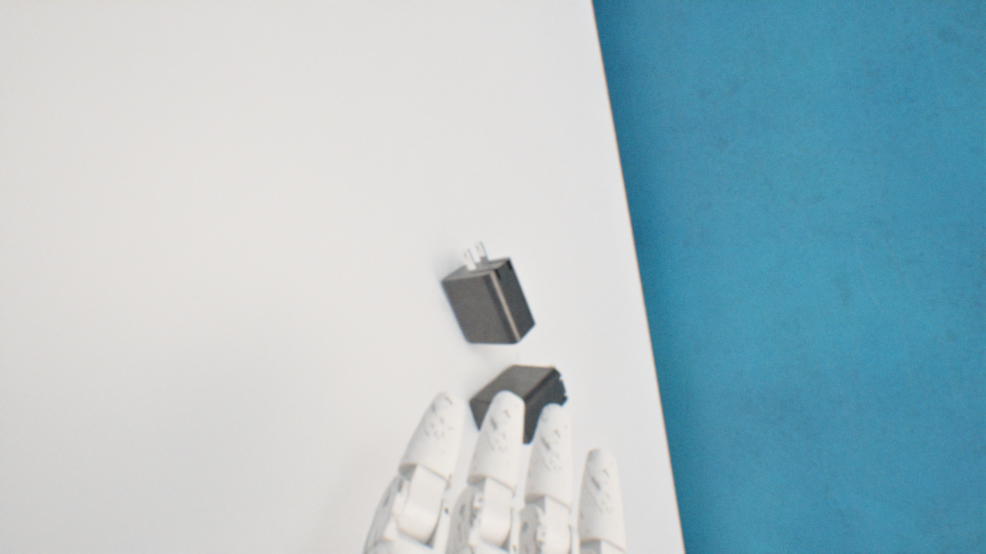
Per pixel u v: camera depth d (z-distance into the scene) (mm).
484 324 255
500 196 323
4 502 125
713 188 493
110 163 154
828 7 399
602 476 125
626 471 423
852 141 400
